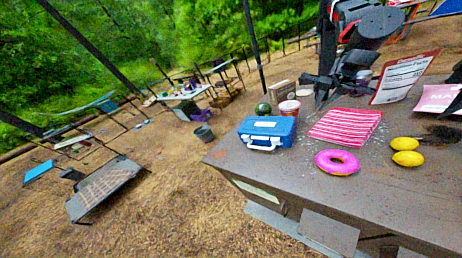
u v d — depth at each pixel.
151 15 11.861
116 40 10.795
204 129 2.336
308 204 0.450
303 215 0.503
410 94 0.550
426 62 0.439
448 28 3.048
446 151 0.352
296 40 7.095
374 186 0.338
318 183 0.382
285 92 0.717
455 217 0.260
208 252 1.072
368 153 0.408
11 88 6.824
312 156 0.456
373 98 0.548
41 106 6.646
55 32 5.236
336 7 0.354
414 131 0.421
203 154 2.052
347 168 0.357
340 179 0.374
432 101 0.430
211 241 1.125
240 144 0.611
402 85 0.484
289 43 7.247
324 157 0.402
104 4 9.221
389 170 0.356
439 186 0.302
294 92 0.742
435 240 0.246
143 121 4.098
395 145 0.376
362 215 0.302
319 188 0.371
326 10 0.431
